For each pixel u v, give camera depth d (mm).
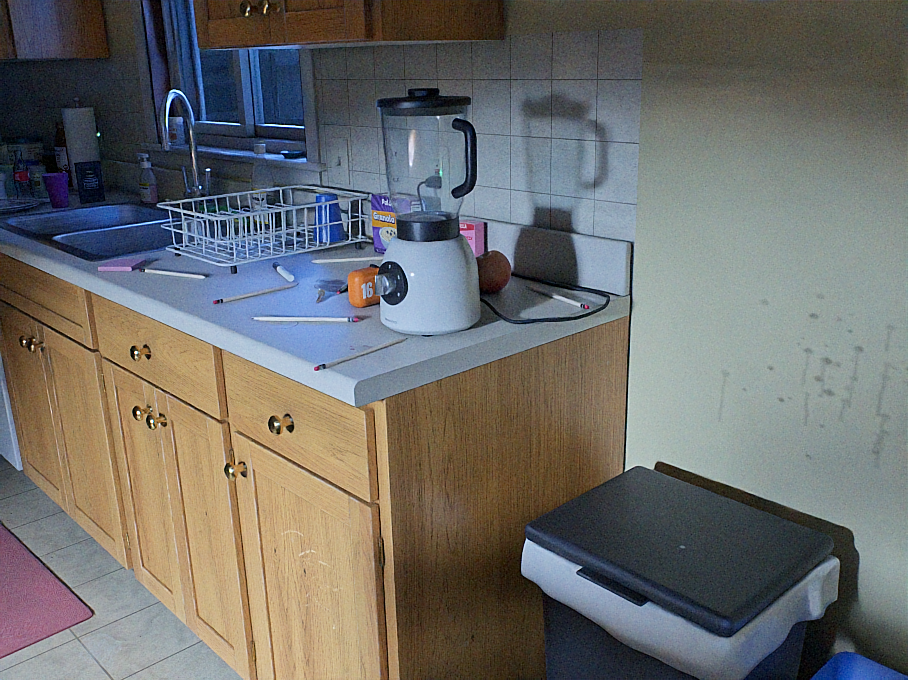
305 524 1496
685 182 1491
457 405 1364
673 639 1224
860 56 1239
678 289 1550
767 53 1336
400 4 1521
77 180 2840
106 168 3226
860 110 1255
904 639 1387
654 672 1292
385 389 1254
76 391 2244
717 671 1177
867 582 1411
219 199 2648
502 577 1535
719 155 1433
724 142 1422
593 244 1631
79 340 2118
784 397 1445
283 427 1461
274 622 1677
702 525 1395
